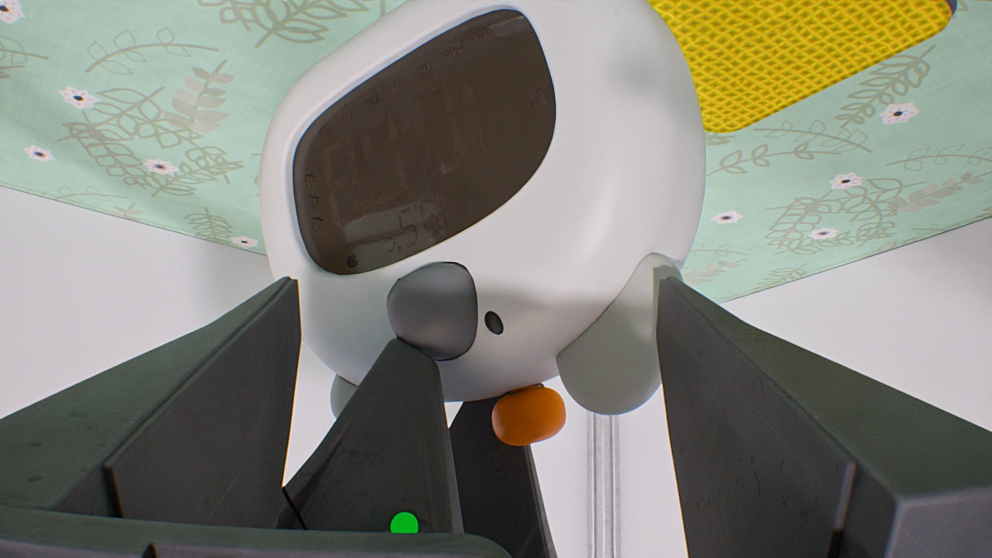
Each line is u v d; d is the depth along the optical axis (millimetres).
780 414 86
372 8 410
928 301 676
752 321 841
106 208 657
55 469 64
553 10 153
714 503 107
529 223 152
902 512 62
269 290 124
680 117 154
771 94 473
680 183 153
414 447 149
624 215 146
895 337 696
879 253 787
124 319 654
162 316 678
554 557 188
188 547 55
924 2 376
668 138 149
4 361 574
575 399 156
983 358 619
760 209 645
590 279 149
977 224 649
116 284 657
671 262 149
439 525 140
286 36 432
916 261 695
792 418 83
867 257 741
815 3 387
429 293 155
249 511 106
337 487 152
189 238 715
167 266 694
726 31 415
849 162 561
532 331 155
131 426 74
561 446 938
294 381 131
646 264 149
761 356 97
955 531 63
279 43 439
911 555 64
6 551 53
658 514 881
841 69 442
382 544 57
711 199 629
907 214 643
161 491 78
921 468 67
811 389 86
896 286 707
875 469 68
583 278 149
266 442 114
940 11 381
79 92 477
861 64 435
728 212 652
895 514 63
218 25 420
